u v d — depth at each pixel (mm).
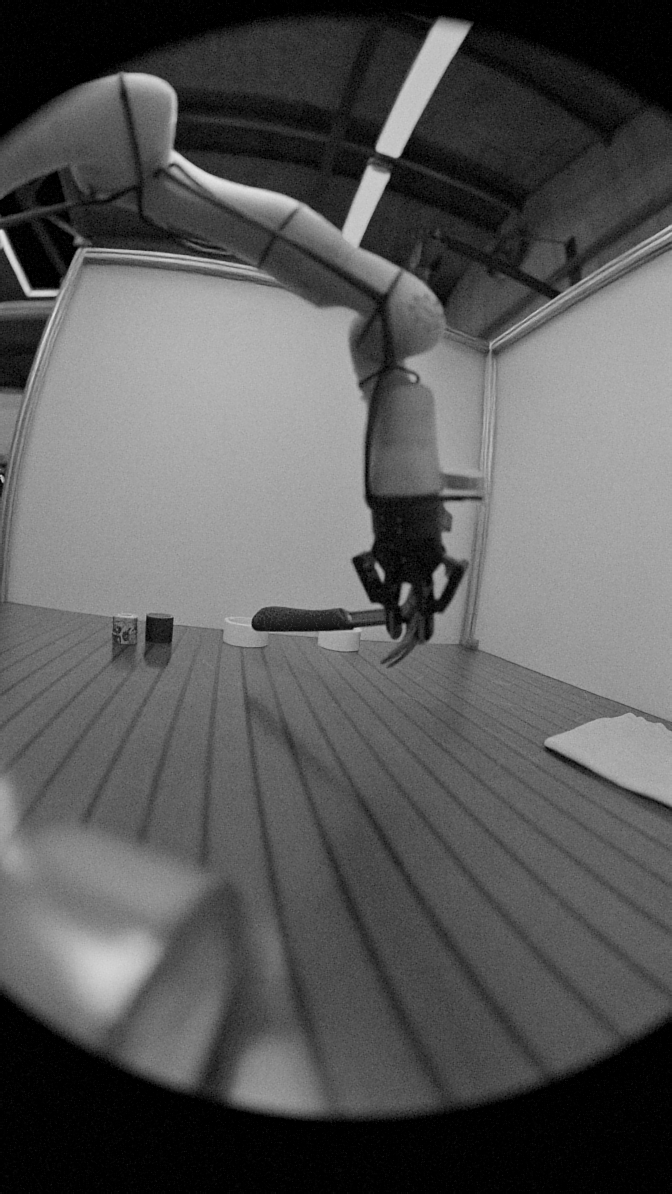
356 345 347
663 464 558
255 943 136
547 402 865
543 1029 83
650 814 252
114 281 746
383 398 334
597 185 1382
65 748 267
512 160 1706
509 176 1876
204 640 758
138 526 818
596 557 702
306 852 217
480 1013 99
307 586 952
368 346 337
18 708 302
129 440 800
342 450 964
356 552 988
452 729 463
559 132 1313
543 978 114
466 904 176
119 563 808
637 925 135
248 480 895
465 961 132
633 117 943
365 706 520
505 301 2415
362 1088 63
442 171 1934
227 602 892
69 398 742
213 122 1516
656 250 496
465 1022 95
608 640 648
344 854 219
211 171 2040
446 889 189
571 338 776
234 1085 58
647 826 235
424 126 1578
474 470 359
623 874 184
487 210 2322
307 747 375
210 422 858
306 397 928
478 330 2794
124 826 200
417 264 1438
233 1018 90
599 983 102
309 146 1886
